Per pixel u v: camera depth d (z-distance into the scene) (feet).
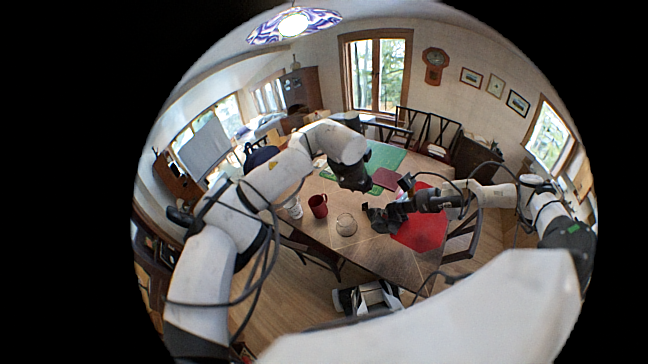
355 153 0.805
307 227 2.162
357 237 2.061
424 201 1.378
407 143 3.362
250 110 8.979
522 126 2.288
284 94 5.580
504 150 3.840
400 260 1.865
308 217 2.263
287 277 4.024
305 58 3.880
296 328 3.183
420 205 1.428
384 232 2.033
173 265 1.603
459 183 1.088
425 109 4.808
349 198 2.458
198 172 3.474
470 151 4.311
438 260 1.837
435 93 3.905
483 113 3.324
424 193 1.386
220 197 0.400
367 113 6.387
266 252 0.692
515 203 0.747
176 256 2.149
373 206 2.356
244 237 0.530
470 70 2.036
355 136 0.694
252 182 0.557
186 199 3.793
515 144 3.182
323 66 4.360
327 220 2.225
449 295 0.192
